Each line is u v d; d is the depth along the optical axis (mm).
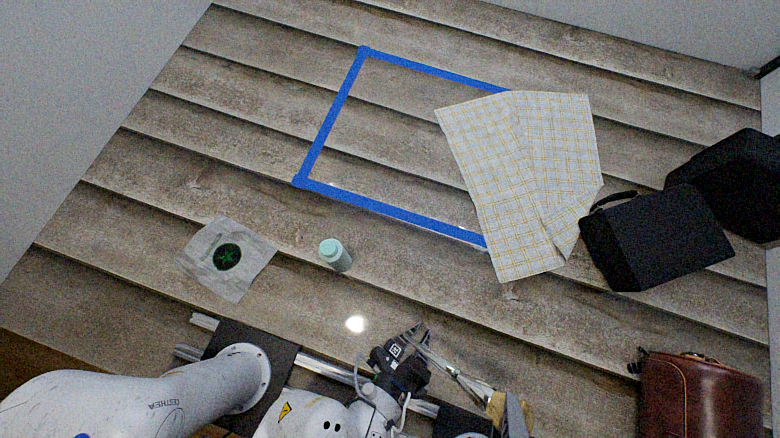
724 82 858
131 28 733
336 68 850
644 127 808
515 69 860
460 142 782
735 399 483
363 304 655
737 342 645
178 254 681
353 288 665
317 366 601
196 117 793
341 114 804
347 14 913
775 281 670
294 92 823
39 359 1263
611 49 889
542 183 750
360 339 633
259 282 666
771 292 671
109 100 738
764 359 636
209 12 905
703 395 499
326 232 703
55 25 604
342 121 797
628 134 800
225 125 787
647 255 601
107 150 758
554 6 885
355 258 686
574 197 740
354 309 652
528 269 681
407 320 647
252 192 731
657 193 645
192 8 864
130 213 709
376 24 903
